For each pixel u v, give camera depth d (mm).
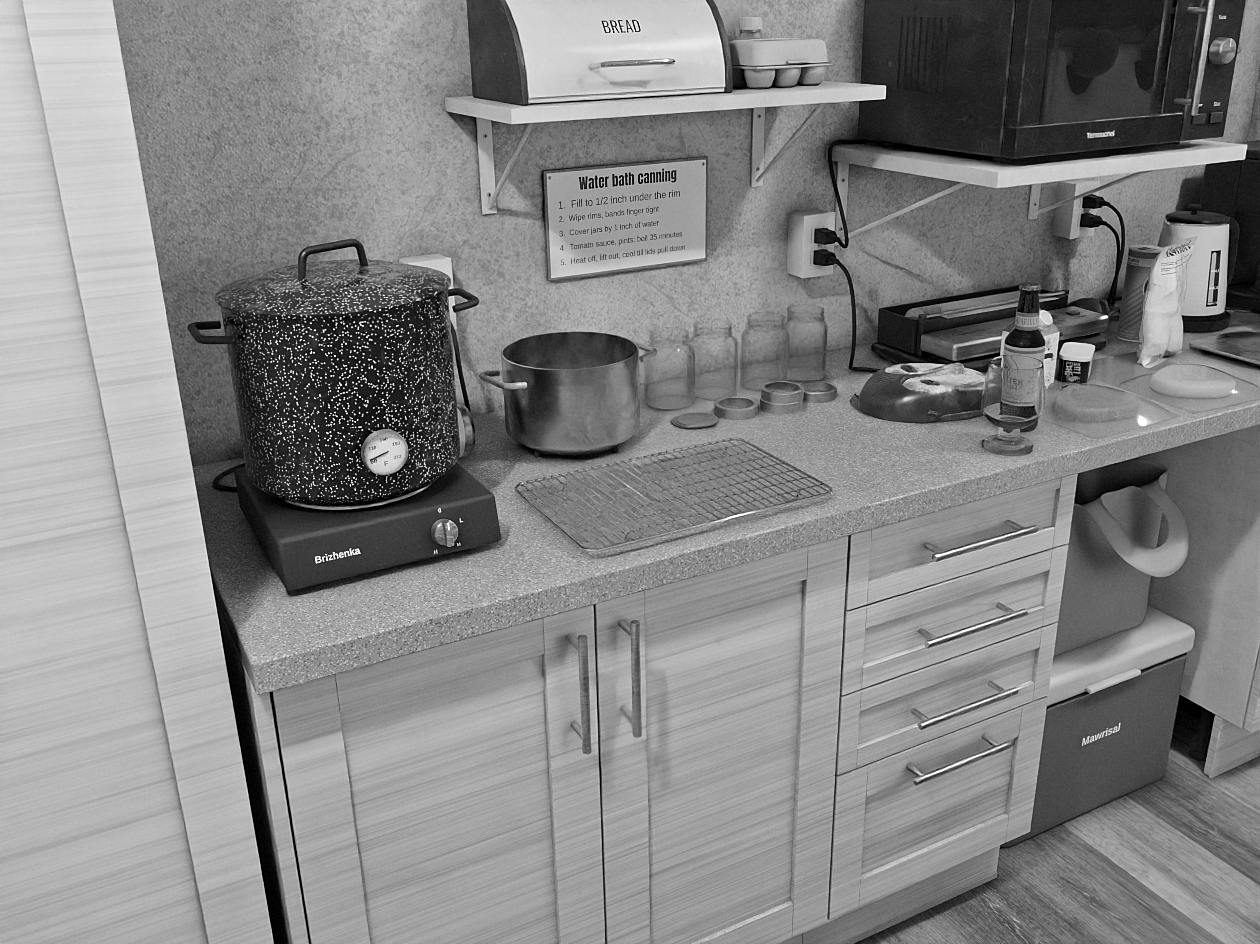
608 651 1492
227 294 1368
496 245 1874
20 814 1193
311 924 1408
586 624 1461
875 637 1736
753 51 1766
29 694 1159
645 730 1566
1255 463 2224
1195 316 2331
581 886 1602
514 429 1751
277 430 1354
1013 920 2090
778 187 2095
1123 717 2309
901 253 2281
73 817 1222
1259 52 2587
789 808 1767
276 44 1623
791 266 2147
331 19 1646
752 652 1625
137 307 1084
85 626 1164
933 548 1697
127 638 1188
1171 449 2385
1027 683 1947
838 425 1867
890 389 1889
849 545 1641
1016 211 2391
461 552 1459
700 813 1679
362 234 1765
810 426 1865
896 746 1829
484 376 1708
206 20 1572
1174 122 1927
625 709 1524
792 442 1799
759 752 1697
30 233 1030
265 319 1303
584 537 1452
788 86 1815
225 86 1609
